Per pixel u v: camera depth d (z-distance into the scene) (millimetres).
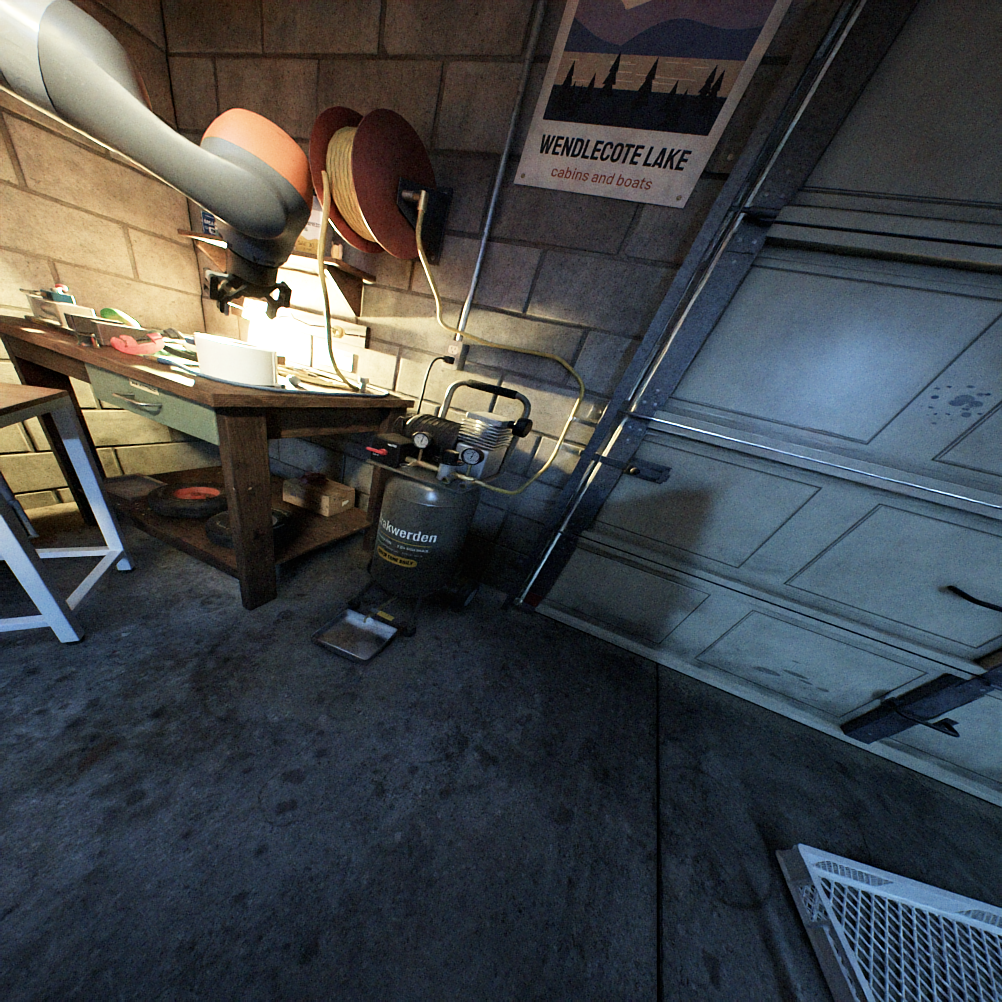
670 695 1163
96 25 370
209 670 884
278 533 1112
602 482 1055
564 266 895
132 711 761
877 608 953
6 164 910
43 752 665
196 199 460
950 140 593
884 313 709
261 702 841
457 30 777
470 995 520
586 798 809
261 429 799
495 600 1422
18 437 1173
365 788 729
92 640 887
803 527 936
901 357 727
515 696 1021
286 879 586
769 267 743
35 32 347
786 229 687
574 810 780
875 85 597
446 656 1099
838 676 1079
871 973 641
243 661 928
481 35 766
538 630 1312
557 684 1097
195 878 564
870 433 799
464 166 881
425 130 878
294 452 1592
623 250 841
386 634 1122
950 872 842
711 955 618
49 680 780
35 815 588
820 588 986
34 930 487
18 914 496
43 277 1049
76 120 403
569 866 687
